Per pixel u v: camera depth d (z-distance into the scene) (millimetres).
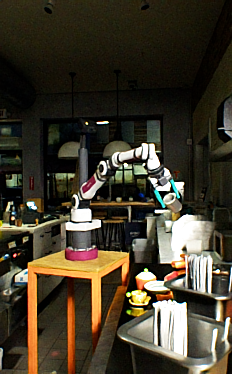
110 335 955
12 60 5135
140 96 6687
